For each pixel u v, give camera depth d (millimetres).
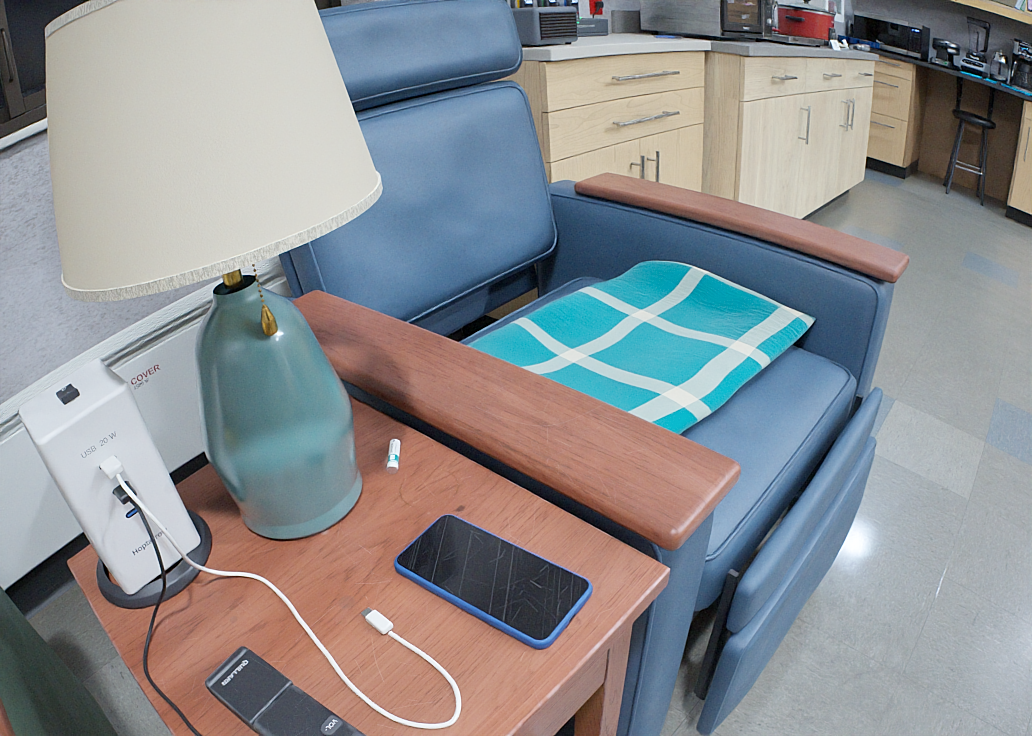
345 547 570
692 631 1185
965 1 2589
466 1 948
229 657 464
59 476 425
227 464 513
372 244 999
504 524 578
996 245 2731
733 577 758
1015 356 1861
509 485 615
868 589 1210
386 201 986
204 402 495
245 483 523
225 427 495
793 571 853
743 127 1822
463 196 1088
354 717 445
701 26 1675
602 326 1059
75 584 1361
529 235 1233
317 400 516
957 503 1361
